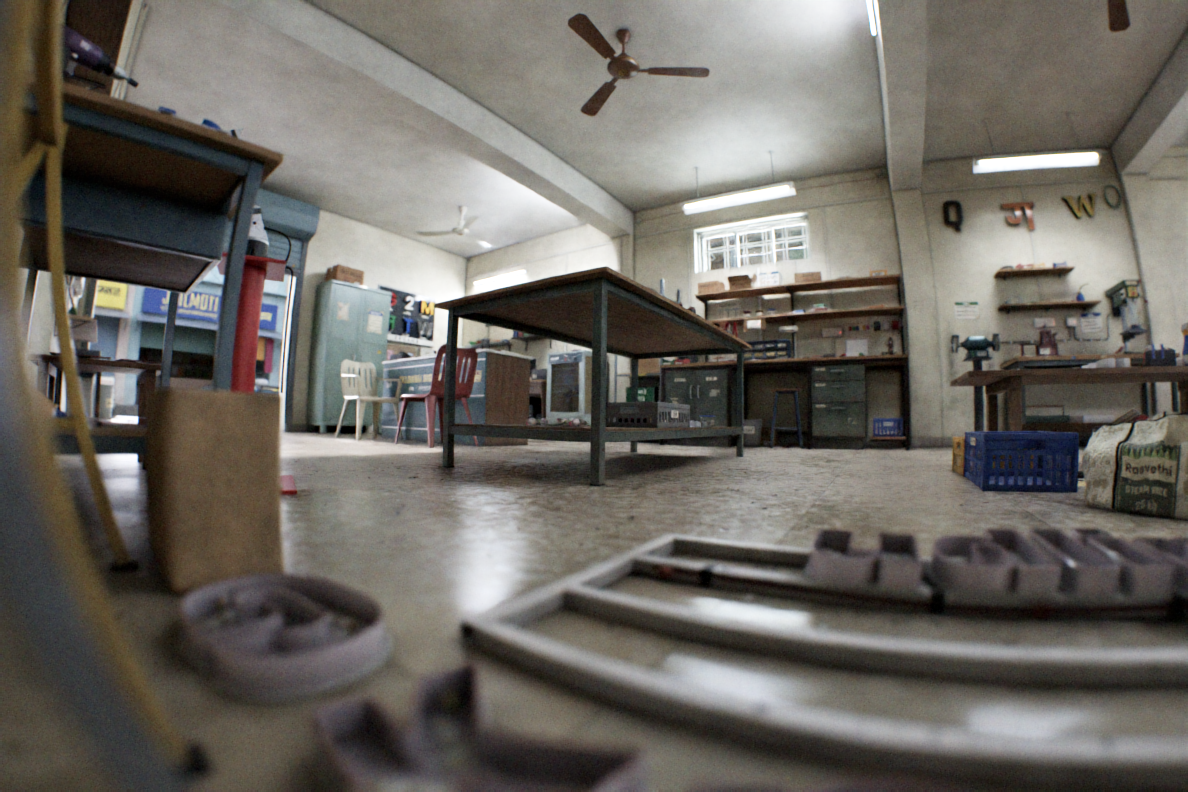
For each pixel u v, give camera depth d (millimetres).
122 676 165
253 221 1220
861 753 237
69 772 139
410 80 3052
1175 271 2638
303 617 408
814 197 4740
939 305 4010
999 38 2242
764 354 4726
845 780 226
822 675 364
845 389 3975
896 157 3588
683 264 5593
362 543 772
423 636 441
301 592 480
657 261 5791
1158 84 1947
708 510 1219
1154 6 1428
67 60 483
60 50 248
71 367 410
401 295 6656
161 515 459
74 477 964
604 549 832
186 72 2576
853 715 296
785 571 680
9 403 75
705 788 201
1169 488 664
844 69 2983
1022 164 3085
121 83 2091
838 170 4539
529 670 390
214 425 483
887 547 640
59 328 395
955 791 161
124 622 329
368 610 442
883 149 3999
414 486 1505
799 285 4531
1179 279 2617
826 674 365
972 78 2725
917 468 2138
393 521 969
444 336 7405
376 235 6275
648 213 5898
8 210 126
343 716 252
